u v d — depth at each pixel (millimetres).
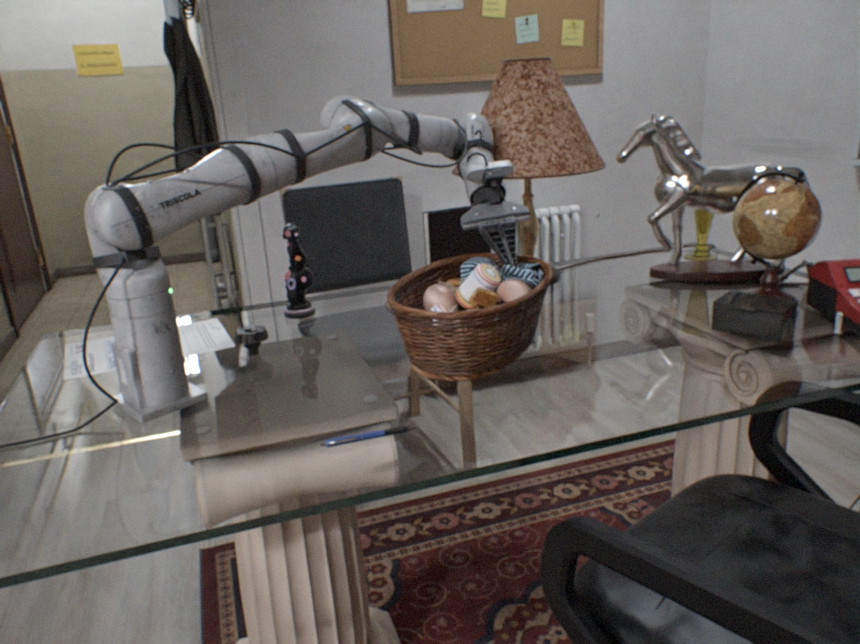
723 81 2847
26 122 4922
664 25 2810
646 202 3020
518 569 1843
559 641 1602
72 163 5082
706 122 2974
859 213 2356
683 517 1124
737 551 1027
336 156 1172
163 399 1081
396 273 2494
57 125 4985
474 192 1401
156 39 5025
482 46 2592
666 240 1594
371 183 2414
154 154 5233
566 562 895
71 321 4197
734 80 2791
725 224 2957
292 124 2469
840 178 2404
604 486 2190
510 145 1472
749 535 1060
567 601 915
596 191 2928
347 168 2573
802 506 1133
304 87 2446
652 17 2784
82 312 4365
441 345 1105
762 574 978
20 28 4759
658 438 2470
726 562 1005
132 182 5240
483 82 2642
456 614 1700
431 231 1466
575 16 2672
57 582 1913
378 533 2024
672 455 2345
